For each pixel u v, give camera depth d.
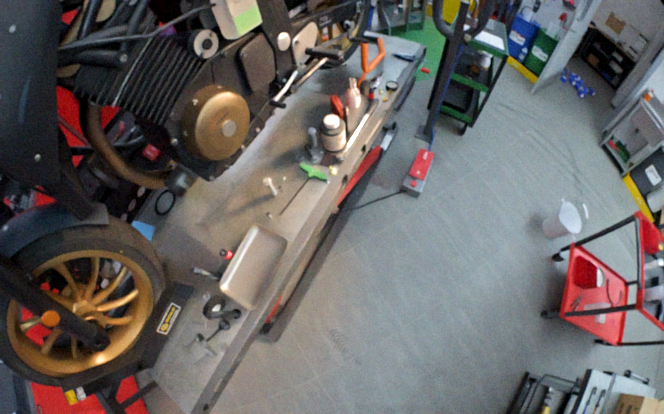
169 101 0.335
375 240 1.454
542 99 1.880
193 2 0.276
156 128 0.395
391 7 2.235
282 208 0.747
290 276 0.700
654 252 0.370
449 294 1.261
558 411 0.734
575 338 0.938
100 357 0.399
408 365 1.124
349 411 1.044
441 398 1.004
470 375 1.033
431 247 1.393
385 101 0.896
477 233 1.388
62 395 0.479
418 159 1.490
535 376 0.896
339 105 0.793
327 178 0.744
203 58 0.364
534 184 1.473
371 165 1.618
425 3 2.172
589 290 0.872
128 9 0.172
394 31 2.575
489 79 1.296
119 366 0.412
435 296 1.269
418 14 2.873
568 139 1.621
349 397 1.082
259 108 0.580
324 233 1.508
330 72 1.027
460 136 1.721
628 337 0.736
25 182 0.123
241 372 1.186
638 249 0.411
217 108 0.403
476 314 1.183
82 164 0.769
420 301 1.270
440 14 0.947
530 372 0.942
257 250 0.682
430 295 1.276
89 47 0.147
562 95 1.914
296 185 0.776
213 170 0.537
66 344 0.335
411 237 1.435
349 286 1.357
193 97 0.380
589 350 0.855
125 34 0.186
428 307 1.249
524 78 2.050
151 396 1.097
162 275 0.569
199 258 0.705
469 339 1.129
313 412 1.057
